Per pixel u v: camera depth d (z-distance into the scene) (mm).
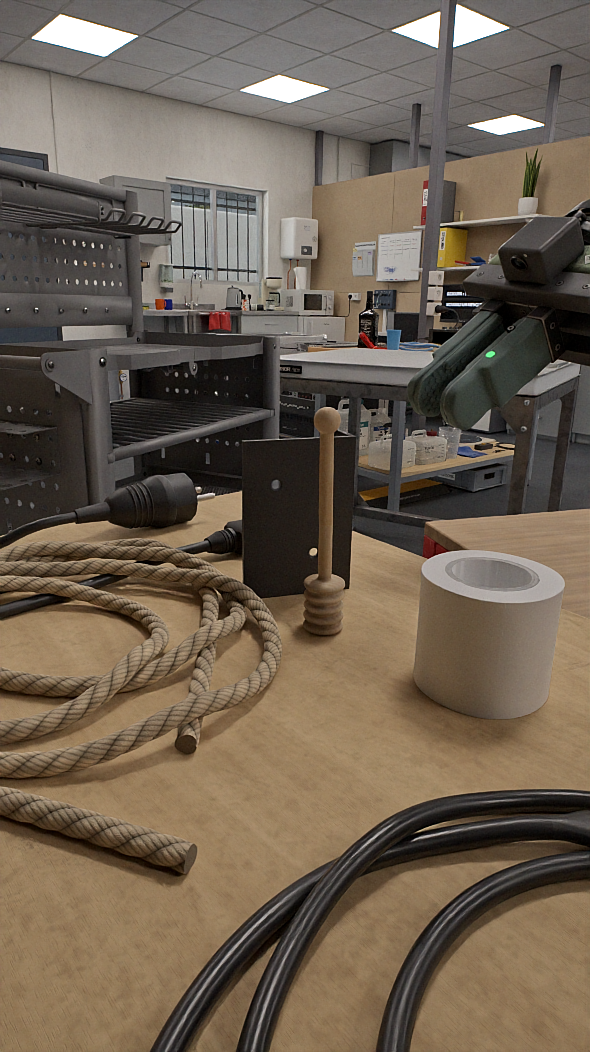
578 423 5035
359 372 2054
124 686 277
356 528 3053
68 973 163
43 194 1198
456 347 402
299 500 362
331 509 320
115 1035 149
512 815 216
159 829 208
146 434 1318
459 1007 156
